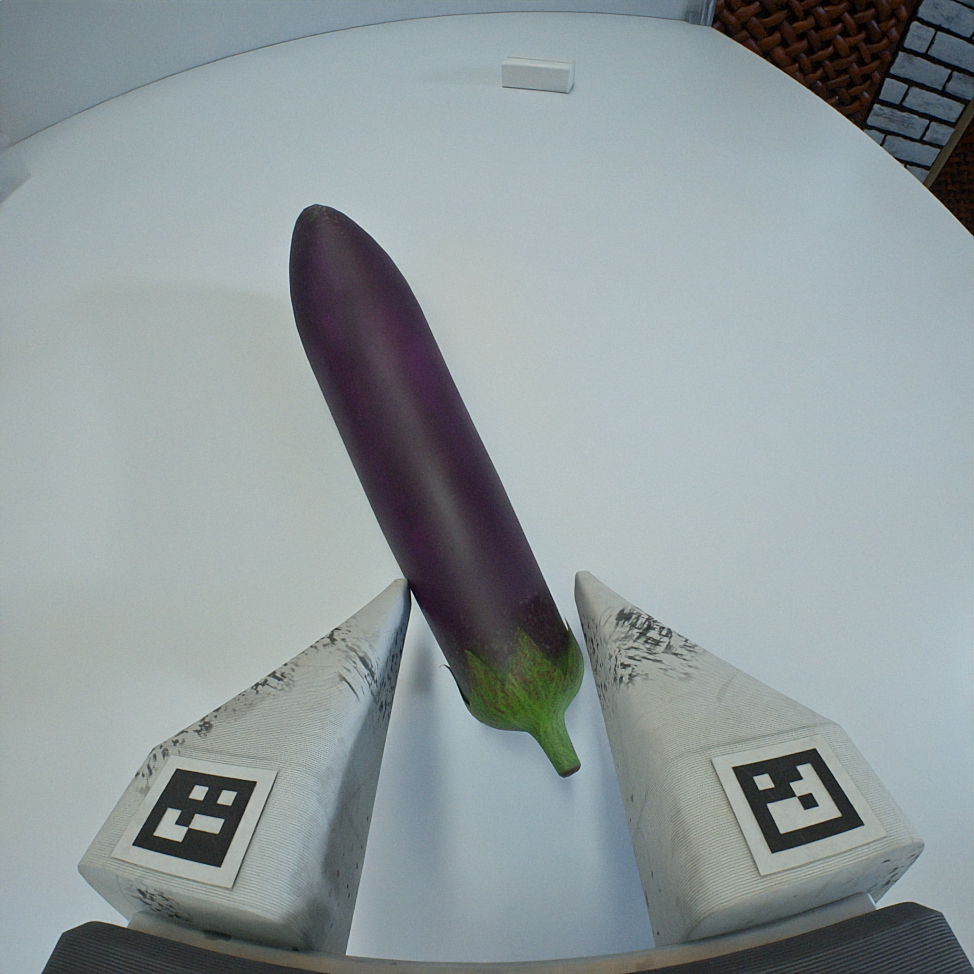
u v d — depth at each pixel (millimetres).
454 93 341
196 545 163
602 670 92
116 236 272
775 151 296
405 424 135
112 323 225
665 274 220
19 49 376
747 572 152
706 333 202
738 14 701
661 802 54
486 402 187
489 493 129
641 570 155
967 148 1389
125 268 250
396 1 483
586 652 144
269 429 185
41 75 422
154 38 443
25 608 151
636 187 259
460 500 124
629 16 513
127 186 313
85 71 445
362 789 69
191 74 481
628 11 514
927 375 191
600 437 178
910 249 243
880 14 631
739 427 179
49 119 484
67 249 275
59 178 358
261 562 160
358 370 145
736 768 52
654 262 225
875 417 180
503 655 106
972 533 152
